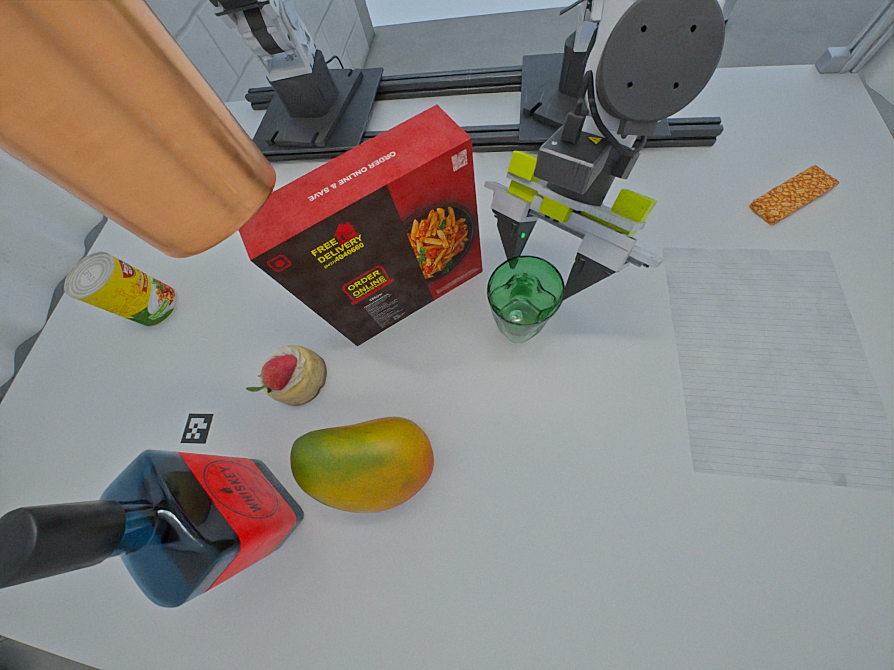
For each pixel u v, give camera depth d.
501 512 0.354
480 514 0.356
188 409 0.449
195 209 0.123
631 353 0.399
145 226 0.123
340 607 0.340
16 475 0.446
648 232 0.458
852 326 0.376
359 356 0.445
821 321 0.383
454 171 0.292
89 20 0.087
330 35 1.754
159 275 0.551
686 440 0.356
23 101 0.086
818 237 0.422
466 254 0.410
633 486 0.347
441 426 0.396
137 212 0.117
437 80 0.601
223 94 1.130
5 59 0.080
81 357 0.509
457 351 0.429
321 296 0.331
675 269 0.432
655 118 0.188
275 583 0.356
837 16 1.773
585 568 0.325
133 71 0.097
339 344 0.456
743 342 0.386
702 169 0.486
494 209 0.354
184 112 0.110
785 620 0.290
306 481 0.303
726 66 1.729
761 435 0.348
